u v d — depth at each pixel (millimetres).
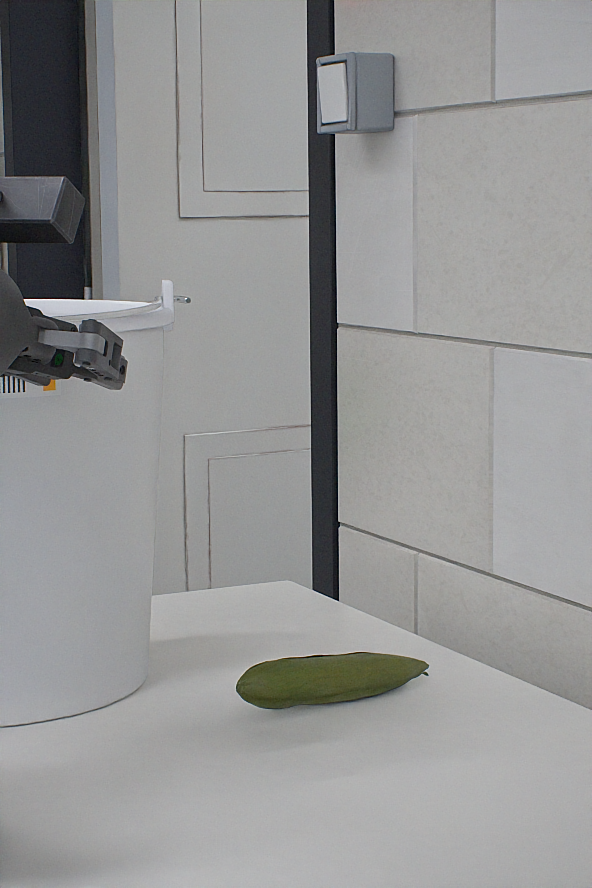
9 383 1183
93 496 1236
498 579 1514
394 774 1122
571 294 1380
